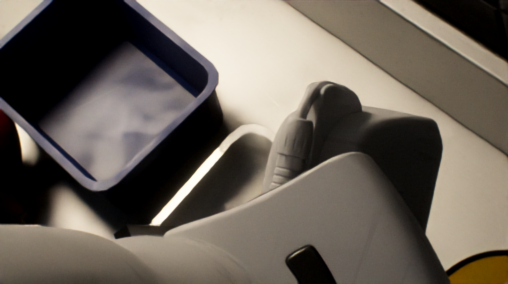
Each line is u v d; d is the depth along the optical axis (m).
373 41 0.831
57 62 0.912
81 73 0.914
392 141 0.522
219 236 0.453
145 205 0.858
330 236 0.443
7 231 0.375
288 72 0.876
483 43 0.805
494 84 0.742
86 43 0.919
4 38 0.878
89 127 0.893
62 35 0.903
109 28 0.921
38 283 0.356
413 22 0.763
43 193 0.880
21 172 0.891
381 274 0.436
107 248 0.396
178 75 0.890
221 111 0.864
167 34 0.849
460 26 0.811
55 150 0.831
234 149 0.861
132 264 0.395
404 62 0.820
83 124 0.895
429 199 0.558
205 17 0.910
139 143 0.879
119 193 0.831
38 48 0.896
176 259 0.430
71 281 0.365
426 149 0.548
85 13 0.906
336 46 0.876
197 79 0.863
